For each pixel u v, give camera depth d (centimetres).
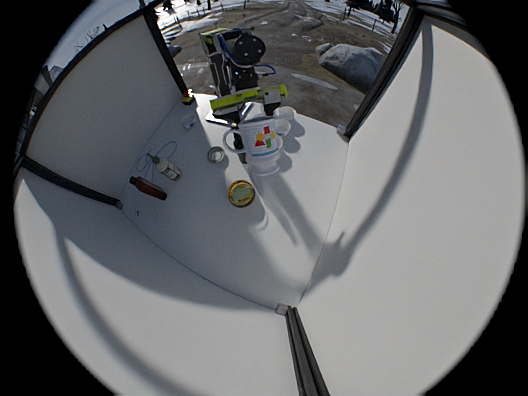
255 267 51.8
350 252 32.7
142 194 60.9
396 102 26.9
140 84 46.3
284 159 65.0
